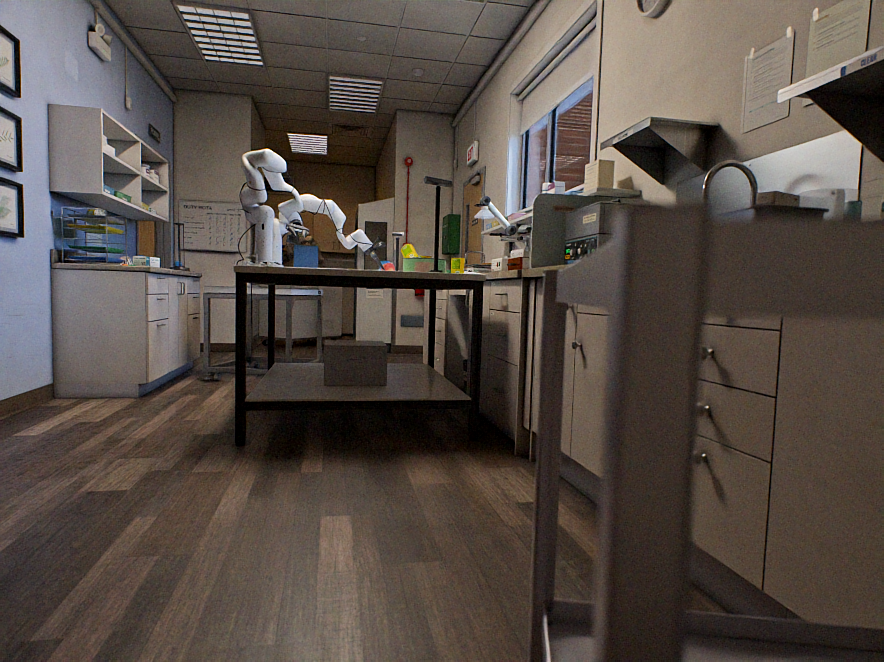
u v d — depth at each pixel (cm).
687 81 251.4
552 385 79.5
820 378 111.7
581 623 82.4
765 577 124.9
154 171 519.5
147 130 574.3
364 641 128.4
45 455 259.1
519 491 230.0
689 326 22.2
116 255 496.6
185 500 209.7
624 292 22.4
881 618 98.7
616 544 23.1
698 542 147.6
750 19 213.9
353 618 137.3
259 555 168.2
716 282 23.4
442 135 727.0
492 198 554.3
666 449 22.6
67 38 399.2
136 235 544.9
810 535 113.5
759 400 127.5
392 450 284.1
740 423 133.2
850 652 77.3
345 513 201.9
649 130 239.5
